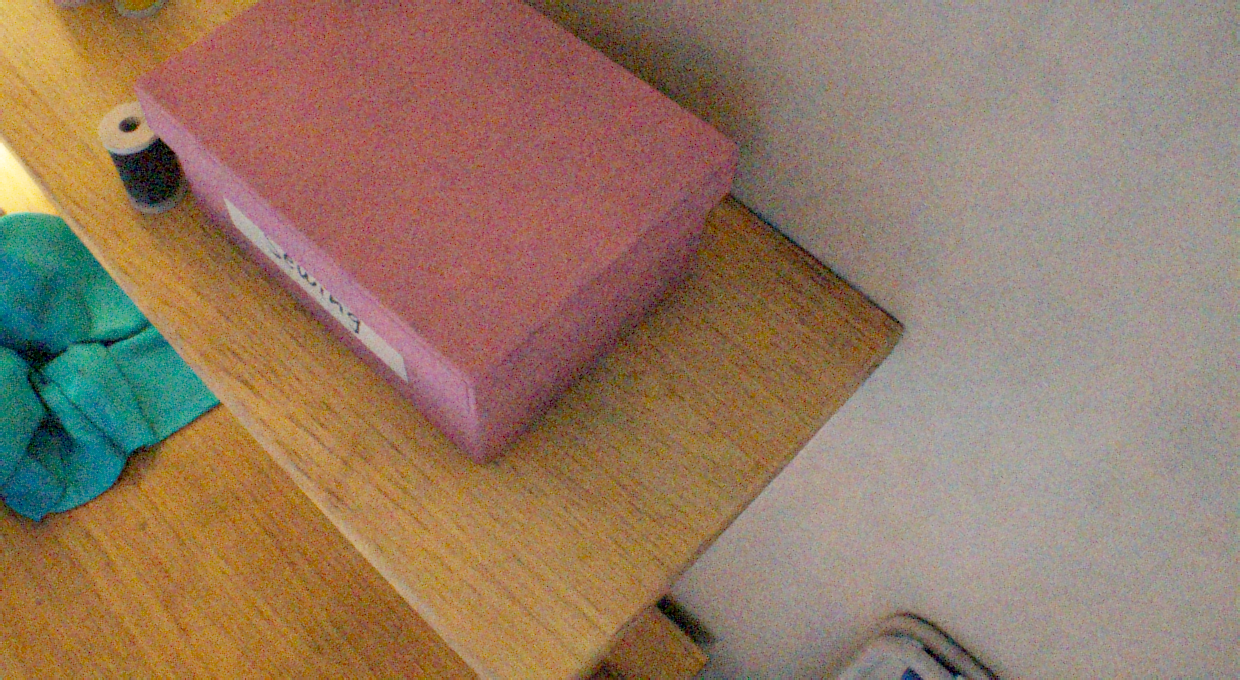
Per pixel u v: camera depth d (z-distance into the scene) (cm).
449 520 35.0
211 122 34.1
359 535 34.5
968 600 50.1
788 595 65.5
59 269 83.0
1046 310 34.8
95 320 87.4
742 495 36.3
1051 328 35.1
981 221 34.5
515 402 34.4
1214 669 39.3
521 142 34.5
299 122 34.4
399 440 36.5
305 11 37.4
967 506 45.3
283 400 36.9
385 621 78.2
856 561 56.1
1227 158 26.3
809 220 41.2
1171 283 30.2
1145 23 25.7
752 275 41.5
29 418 78.6
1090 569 41.5
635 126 35.3
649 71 42.6
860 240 39.7
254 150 33.6
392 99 35.2
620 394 38.1
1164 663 41.5
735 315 40.4
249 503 82.4
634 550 34.9
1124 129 28.2
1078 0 26.8
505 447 36.3
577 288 31.6
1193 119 26.3
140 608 76.9
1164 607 39.4
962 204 34.7
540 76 36.3
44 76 44.8
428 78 35.9
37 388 81.8
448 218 32.6
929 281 38.3
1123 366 33.7
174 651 75.4
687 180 34.2
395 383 36.6
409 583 33.7
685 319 40.1
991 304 36.6
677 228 35.2
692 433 37.5
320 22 37.1
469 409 31.3
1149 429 34.4
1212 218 27.7
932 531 48.7
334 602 78.7
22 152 42.3
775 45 36.4
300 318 38.9
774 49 36.6
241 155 33.4
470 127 34.7
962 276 36.8
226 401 37.4
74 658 74.2
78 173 41.9
